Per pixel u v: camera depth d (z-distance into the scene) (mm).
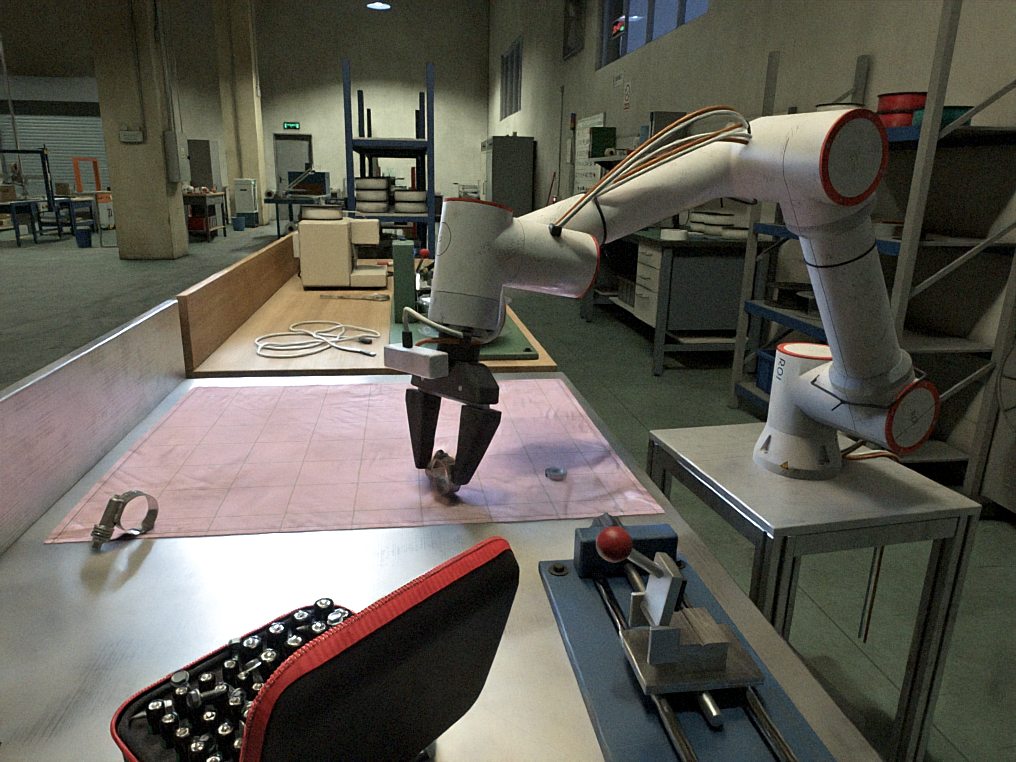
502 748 454
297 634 476
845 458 1289
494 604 374
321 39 17197
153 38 9202
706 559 685
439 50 17615
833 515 1084
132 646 545
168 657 533
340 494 807
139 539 702
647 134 6013
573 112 9337
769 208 4384
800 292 3347
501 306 835
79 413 835
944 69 2332
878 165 896
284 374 1320
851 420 1100
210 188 13236
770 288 4389
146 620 576
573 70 9291
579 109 9025
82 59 16648
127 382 981
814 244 959
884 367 1032
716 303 4450
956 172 2937
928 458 2818
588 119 8534
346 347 1491
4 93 16269
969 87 2861
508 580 379
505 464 899
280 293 2139
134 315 6046
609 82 7723
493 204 758
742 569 2272
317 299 2049
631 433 3466
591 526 697
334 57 17346
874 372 1036
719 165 993
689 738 449
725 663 479
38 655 533
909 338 2862
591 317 6093
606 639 544
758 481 1202
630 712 470
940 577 1166
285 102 17483
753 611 603
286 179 18133
